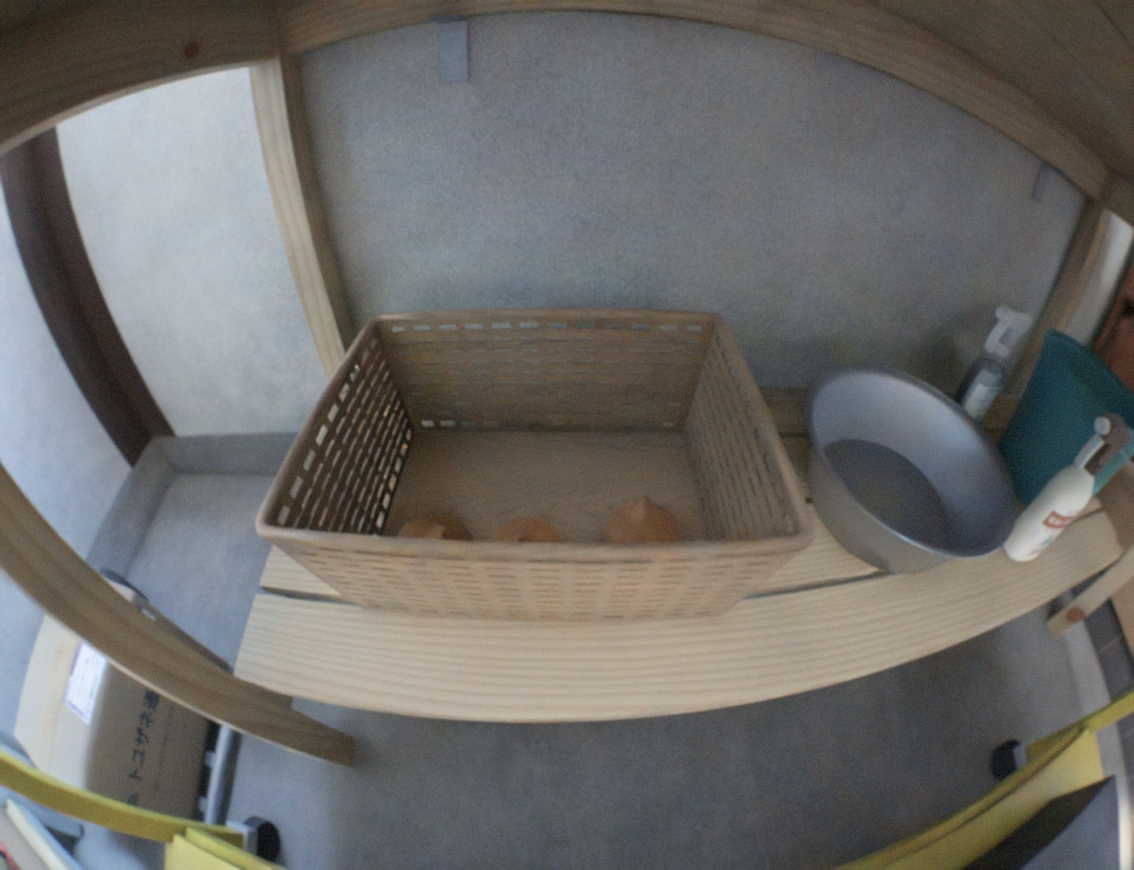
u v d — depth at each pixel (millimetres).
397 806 412
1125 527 431
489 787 447
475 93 388
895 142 415
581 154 449
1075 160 325
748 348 649
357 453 403
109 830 202
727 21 312
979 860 171
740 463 384
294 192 392
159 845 241
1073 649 481
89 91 88
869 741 468
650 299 588
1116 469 327
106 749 196
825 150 436
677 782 457
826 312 605
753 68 372
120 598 169
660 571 292
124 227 386
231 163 383
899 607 384
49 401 382
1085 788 144
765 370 680
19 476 303
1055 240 468
